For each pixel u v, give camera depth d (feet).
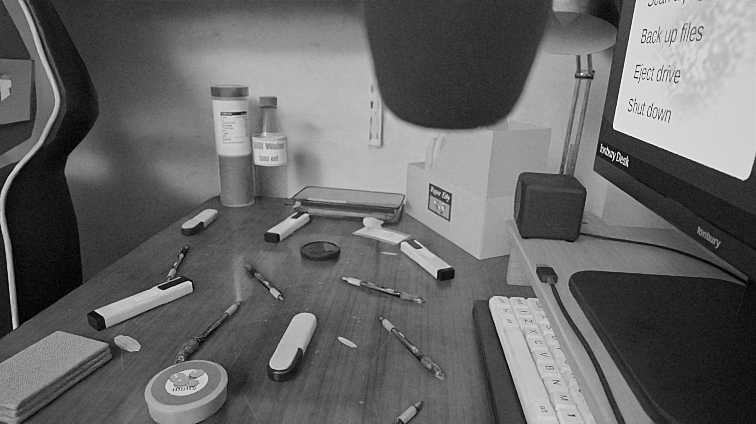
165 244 2.488
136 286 2.045
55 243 2.215
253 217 2.926
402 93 0.388
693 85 1.204
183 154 3.483
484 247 2.399
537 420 1.168
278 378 1.468
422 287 2.111
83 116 2.150
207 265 2.262
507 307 1.666
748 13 1.013
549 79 3.081
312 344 1.677
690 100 1.213
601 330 1.207
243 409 1.365
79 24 3.258
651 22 1.447
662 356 1.097
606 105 1.761
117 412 1.340
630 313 1.279
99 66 3.335
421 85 0.374
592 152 3.200
